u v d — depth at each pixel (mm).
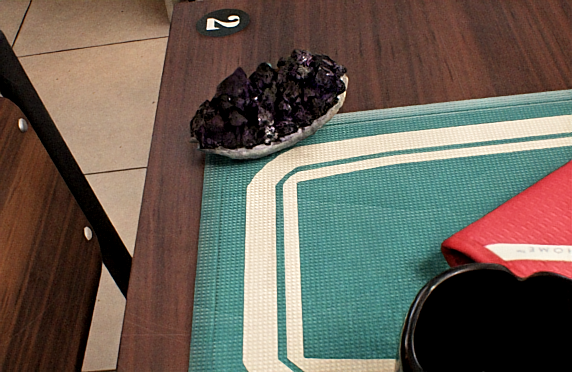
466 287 371
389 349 437
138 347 463
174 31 712
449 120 572
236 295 479
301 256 495
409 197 521
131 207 1718
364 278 476
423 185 527
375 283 472
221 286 486
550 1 674
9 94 575
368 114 588
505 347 398
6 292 502
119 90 2045
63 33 2296
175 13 735
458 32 656
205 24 713
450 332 391
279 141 559
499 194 512
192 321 469
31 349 515
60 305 565
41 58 2211
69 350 562
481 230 444
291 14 708
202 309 475
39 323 532
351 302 464
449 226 498
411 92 605
